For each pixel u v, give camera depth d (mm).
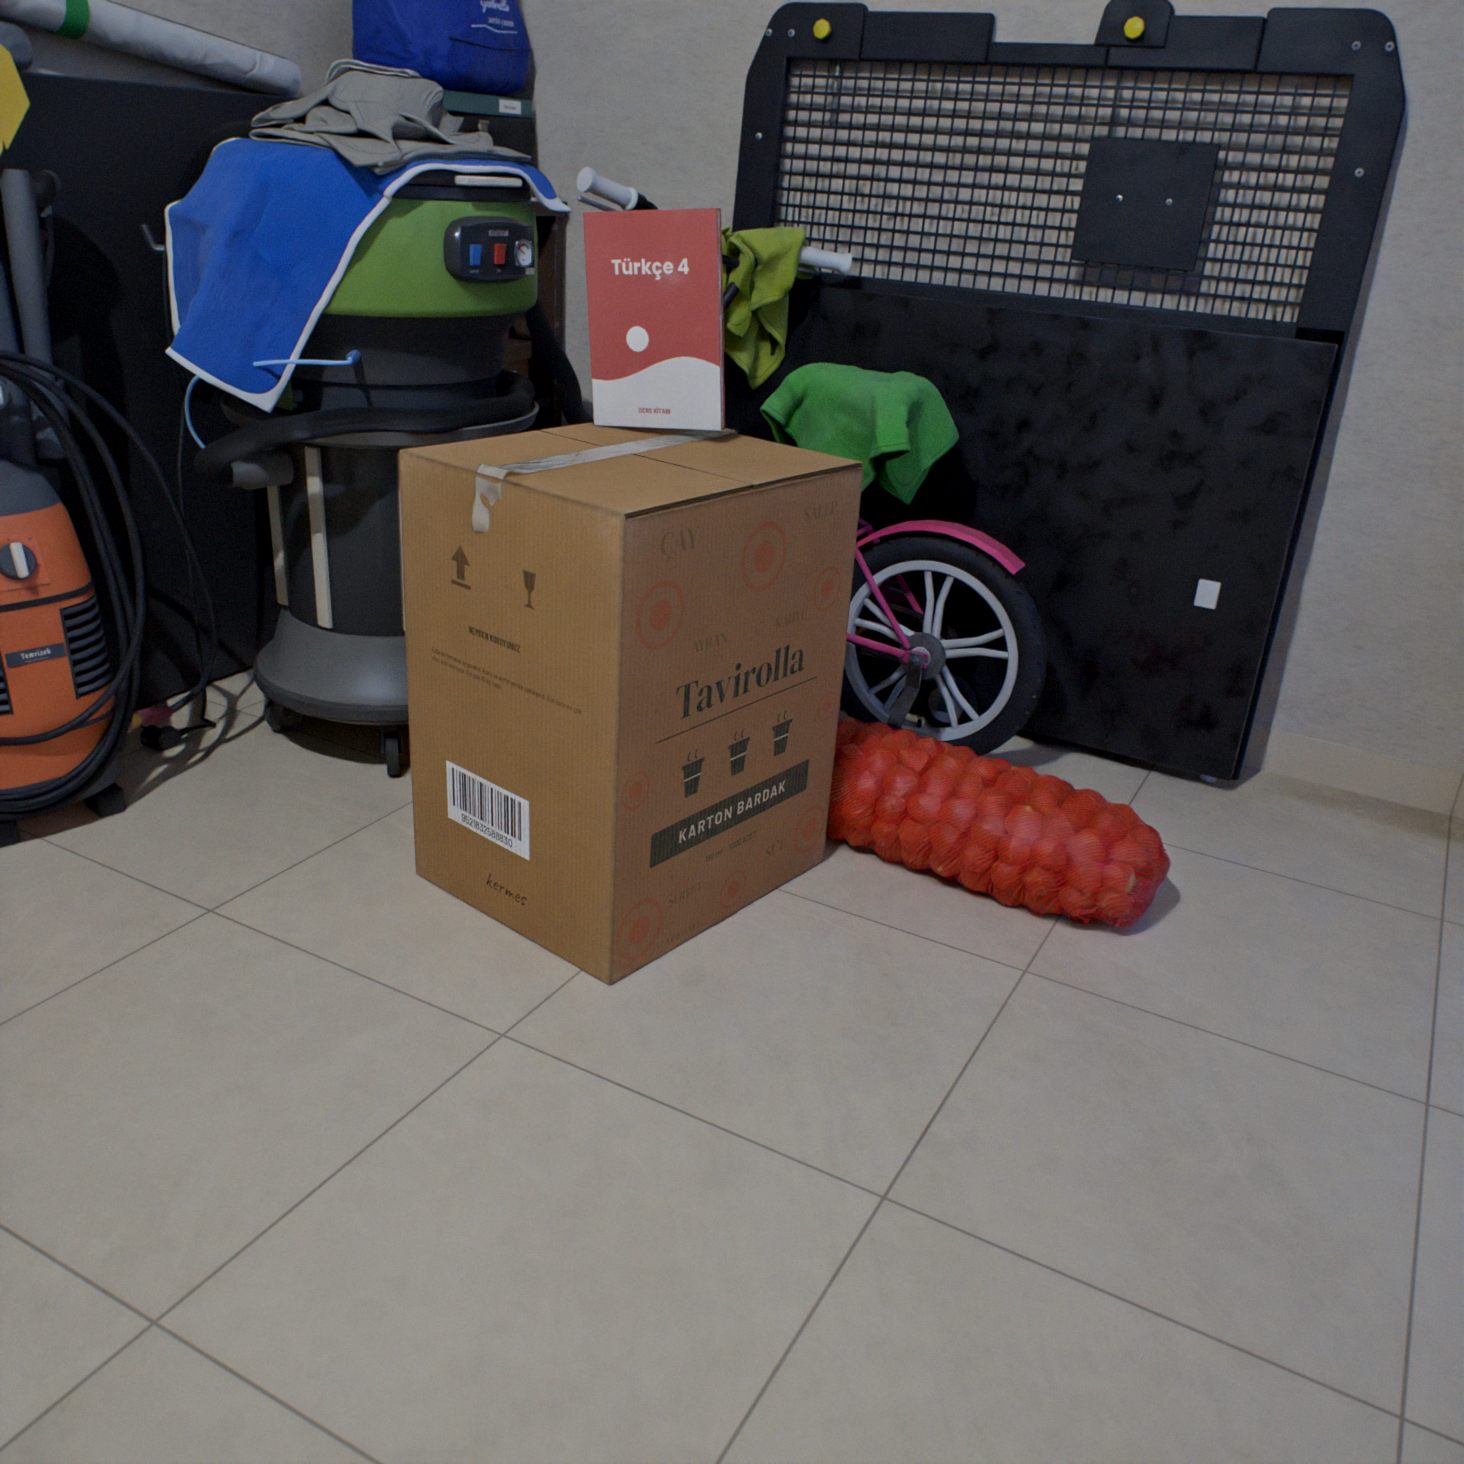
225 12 2286
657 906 1641
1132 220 2122
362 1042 1485
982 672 2388
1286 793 2267
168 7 2189
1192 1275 1245
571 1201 1282
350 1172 1298
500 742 1620
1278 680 2293
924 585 2398
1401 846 2108
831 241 2373
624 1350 1126
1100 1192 1340
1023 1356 1147
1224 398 2078
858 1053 1525
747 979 1648
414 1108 1390
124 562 2203
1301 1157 1408
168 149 2151
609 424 1795
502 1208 1267
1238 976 1727
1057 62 2111
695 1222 1267
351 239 1726
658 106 2503
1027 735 2428
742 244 2242
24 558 1713
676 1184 1312
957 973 1691
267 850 1867
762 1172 1335
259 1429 1036
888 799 1884
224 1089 1398
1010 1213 1304
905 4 2228
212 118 2214
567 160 2634
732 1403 1085
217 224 1707
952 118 2219
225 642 2416
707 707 1593
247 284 1741
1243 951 1784
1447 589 2119
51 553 1766
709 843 1688
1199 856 2032
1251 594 2133
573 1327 1145
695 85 2454
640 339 1736
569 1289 1182
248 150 1734
